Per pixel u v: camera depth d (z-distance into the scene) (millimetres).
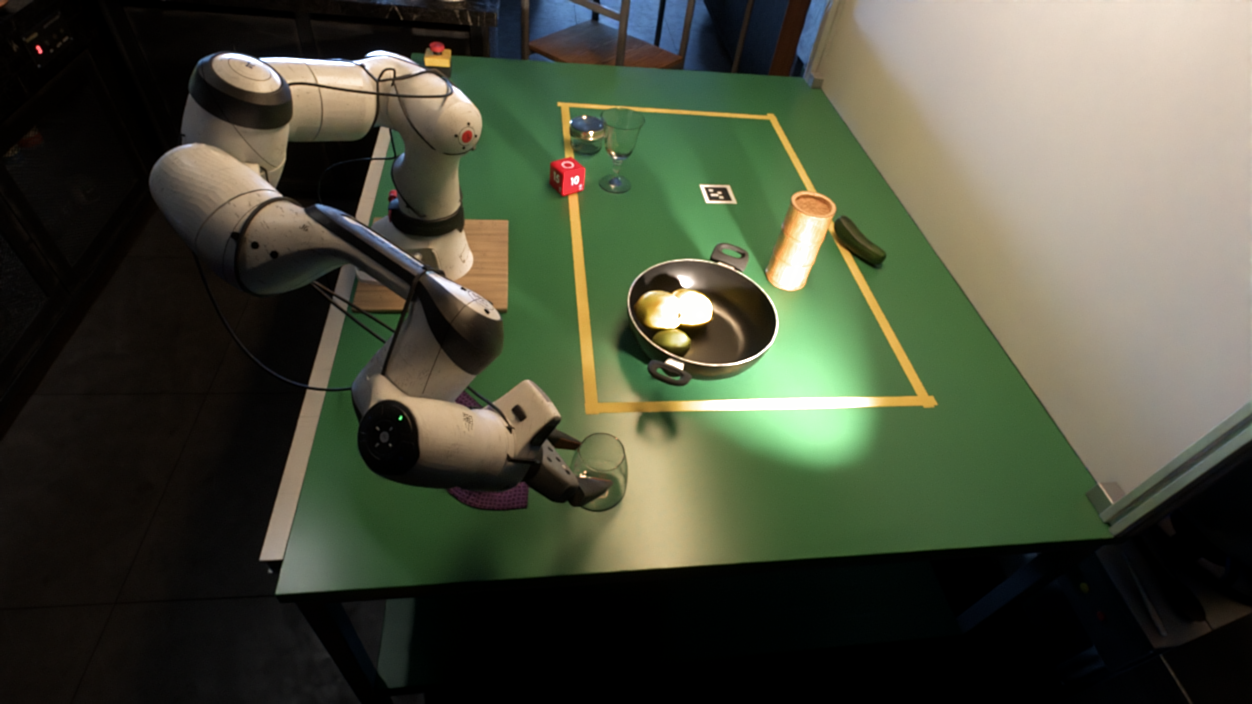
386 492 945
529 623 1294
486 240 1353
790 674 1503
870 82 1812
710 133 1811
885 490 1048
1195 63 943
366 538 894
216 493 1646
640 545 933
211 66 707
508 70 1937
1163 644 1134
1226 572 1215
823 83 2091
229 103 707
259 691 1356
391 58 1026
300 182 2432
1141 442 1030
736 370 1114
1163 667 1111
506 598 1323
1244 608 1201
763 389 1169
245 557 1544
